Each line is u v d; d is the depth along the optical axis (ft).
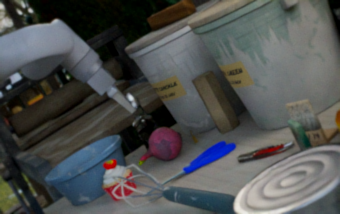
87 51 4.325
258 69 3.372
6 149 7.471
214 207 2.741
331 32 3.409
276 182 1.561
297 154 1.669
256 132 3.714
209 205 2.776
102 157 4.116
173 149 4.040
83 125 6.725
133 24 9.018
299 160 1.620
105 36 7.773
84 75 4.343
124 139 9.899
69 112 7.968
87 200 4.198
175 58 4.177
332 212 1.383
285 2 3.161
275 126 3.539
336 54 3.417
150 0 8.099
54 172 4.505
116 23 9.467
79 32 11.715
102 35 7.752
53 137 7.115
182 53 4.157
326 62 3.363
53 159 5.609
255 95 3.492
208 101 4.016
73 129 6.849
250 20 3.250
